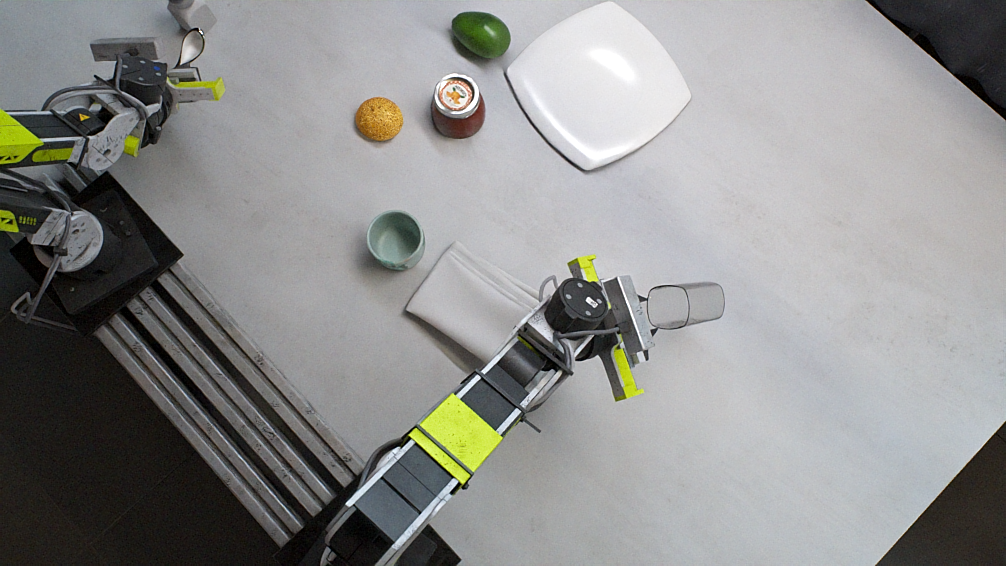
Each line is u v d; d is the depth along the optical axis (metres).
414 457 0.756
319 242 1.268
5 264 2.109
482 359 1.183
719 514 1.184
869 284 1.259
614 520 1.181
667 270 1.262
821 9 1.359
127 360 1.187
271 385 1.187
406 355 1.231
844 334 1.242
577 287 0.907
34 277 1.206
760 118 1.317
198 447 1.161
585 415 1.213
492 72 1.331
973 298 1.255
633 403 1.217
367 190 1.287
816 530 1.180
